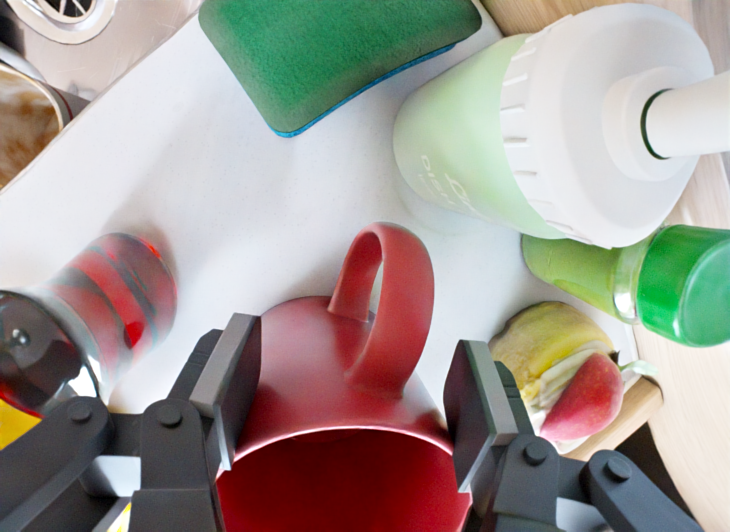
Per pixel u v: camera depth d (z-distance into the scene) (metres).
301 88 0.131
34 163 0.158
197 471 0.056
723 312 0.093
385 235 0.116
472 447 0.081
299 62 0.128
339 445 0.192
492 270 0.189
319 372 0.110
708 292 0.091
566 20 0.064
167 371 0.180
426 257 0.111
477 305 0.192
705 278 0.089
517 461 0.065
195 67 0.150
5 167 0.236
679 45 0.064
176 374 0.181
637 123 0.059
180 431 0.063
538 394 0.159
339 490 0.159
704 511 0.269
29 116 0.258
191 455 0.059
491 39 0.163
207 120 0.157
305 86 0.131
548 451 0.066
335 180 0.170
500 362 0.102
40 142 0.280
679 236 0.096
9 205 0.150
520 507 0.054
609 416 0.140
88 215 0.158
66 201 0.154
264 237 0.172
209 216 0.167
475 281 0.189
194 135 0.158
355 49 0.130
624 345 0.216
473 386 0.089
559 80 0.063
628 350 0.218
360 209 0.175
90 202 0.157
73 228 0.158
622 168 0.067
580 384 0.145
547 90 0.065
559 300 0.199
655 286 0.098
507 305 0.195
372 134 0.168
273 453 0.174
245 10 0.119
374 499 0.148
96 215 0.159
